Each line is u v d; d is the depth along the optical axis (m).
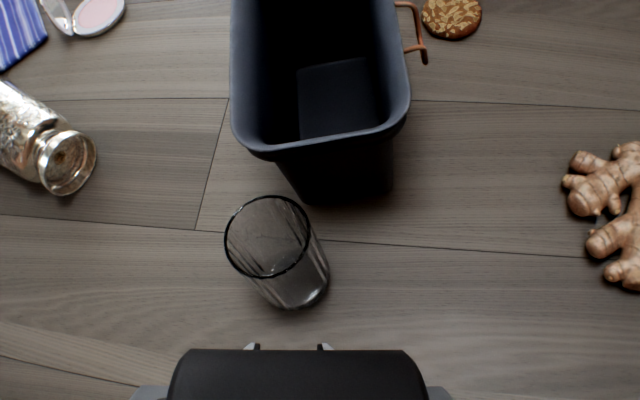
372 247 0.502
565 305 0.447
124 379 0.493
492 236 0.484
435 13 0.579
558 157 0.503
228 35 0.644
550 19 0.570
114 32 0.688
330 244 0.510
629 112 0.508
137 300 0.523
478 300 0.464
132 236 0.554
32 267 0.563
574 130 0.511
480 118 0.535
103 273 0.543
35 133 0.543
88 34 0.685
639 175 0.455
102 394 0.490
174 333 0.503
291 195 0.539
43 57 0.699
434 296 0.473
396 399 0.068
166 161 0.584
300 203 0.533
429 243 0.493
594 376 0.419
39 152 0.548
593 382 0.418
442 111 0.546
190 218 0.550
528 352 0.438
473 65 0.562
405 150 0.536
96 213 0.575
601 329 0.433
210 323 0.500
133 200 0.572
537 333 0.443
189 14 0.673
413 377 0.071
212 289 0.514
